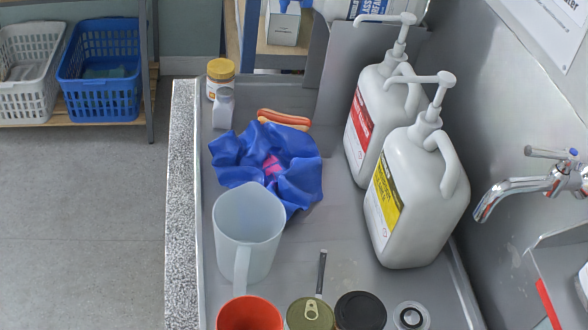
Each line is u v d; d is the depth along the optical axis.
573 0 0.608
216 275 0.865
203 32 2.599
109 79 2.021
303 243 0.940
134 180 2.168
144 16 1.846
